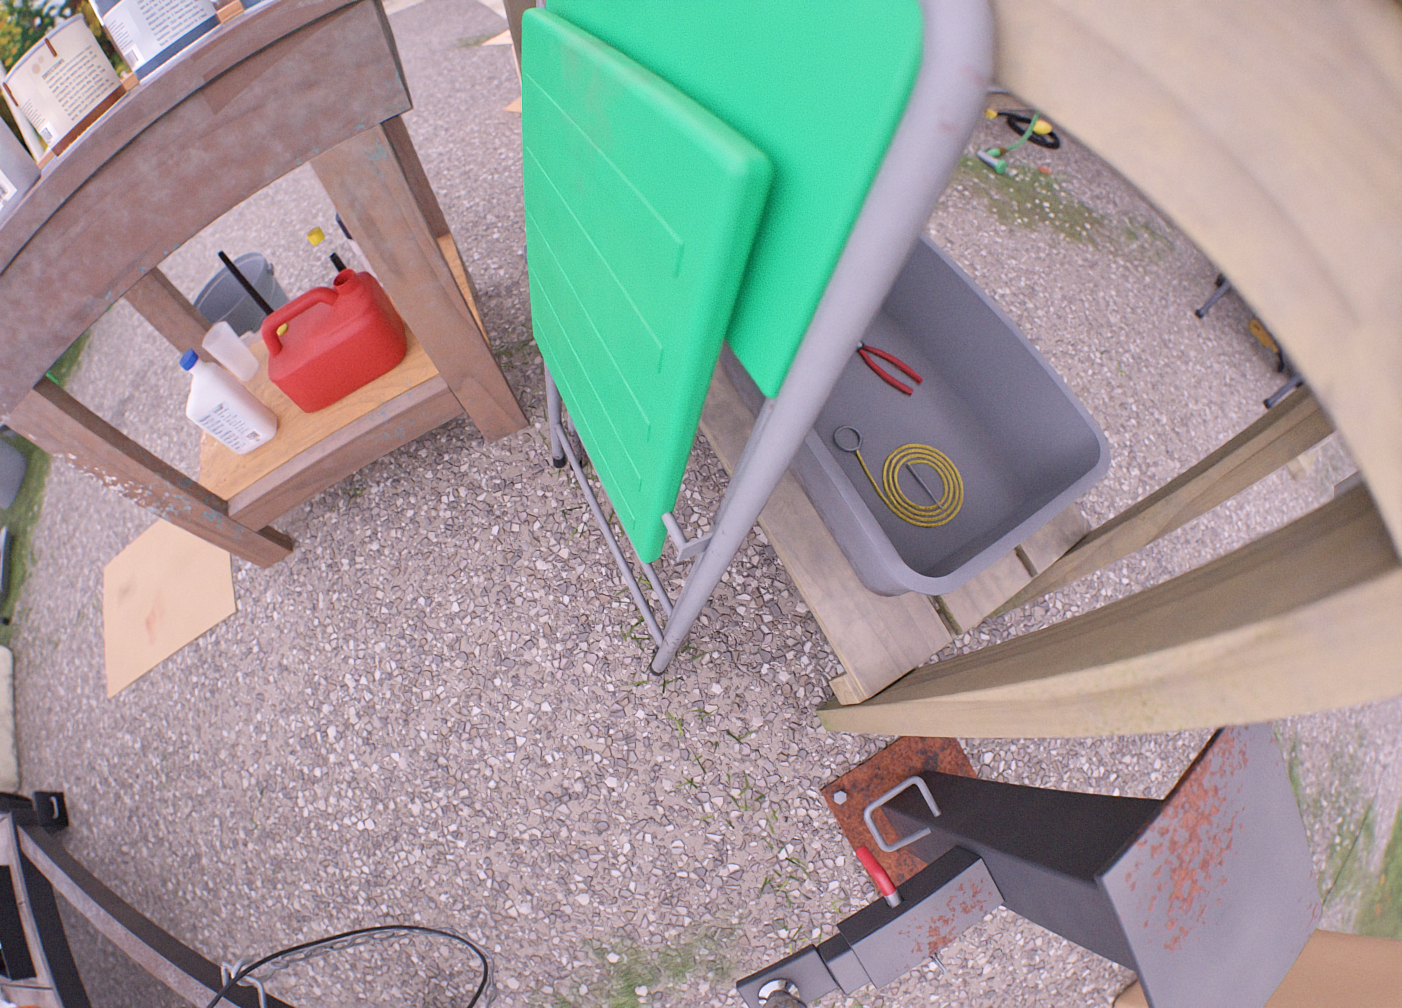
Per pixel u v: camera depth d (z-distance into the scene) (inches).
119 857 23.07
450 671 31.86
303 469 29.26
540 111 12.11
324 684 31.22
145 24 6.33
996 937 23.98
